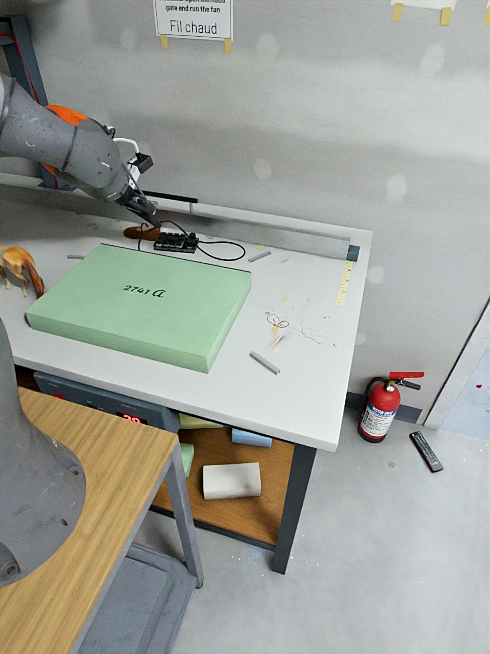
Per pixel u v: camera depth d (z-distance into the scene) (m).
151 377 0.803
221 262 1.106
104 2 1.073
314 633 1.215
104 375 0.804
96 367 0.819
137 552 1.237
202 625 1.225
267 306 0.972
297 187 1.254
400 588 1.309
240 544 1.402
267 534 1.221
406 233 1.245
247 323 0.926
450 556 1.382
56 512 0.576
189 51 1.093
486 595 1.294
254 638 1.204
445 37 0.915
